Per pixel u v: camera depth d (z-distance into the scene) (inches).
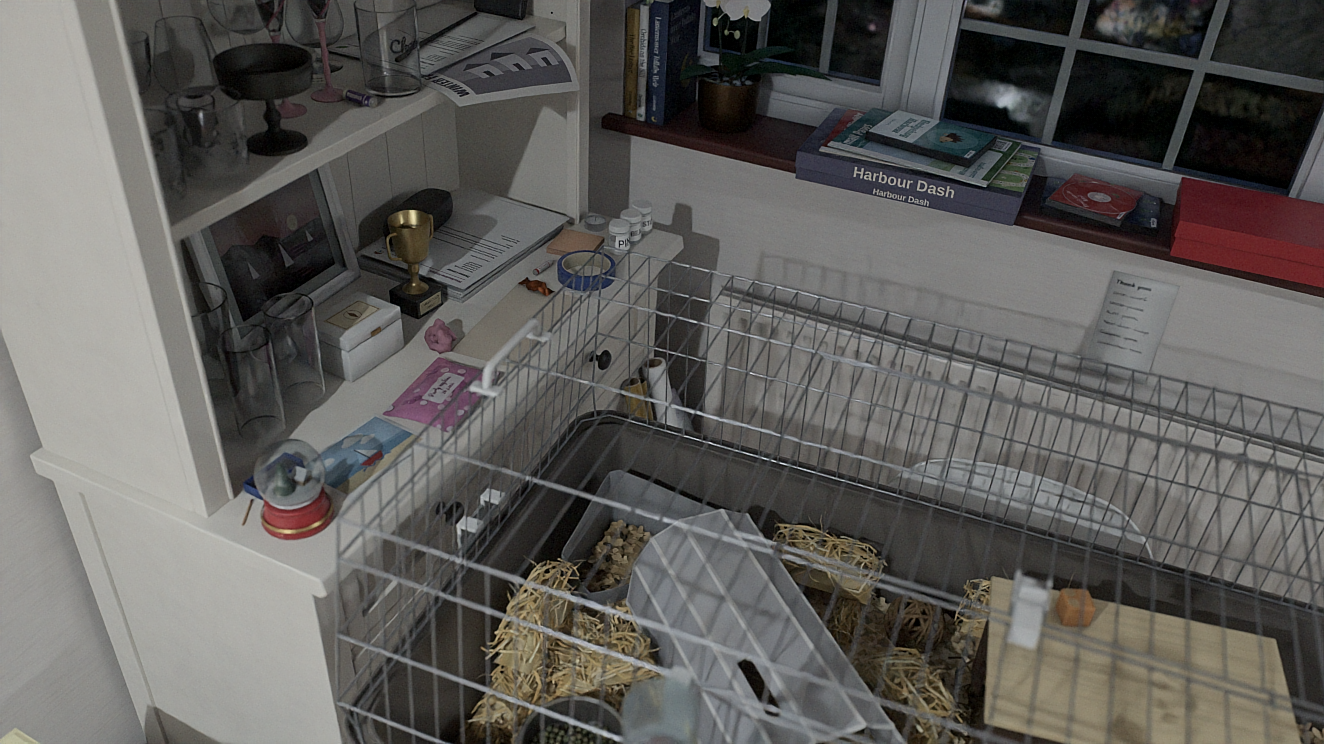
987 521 56.41
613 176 85.80
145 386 46.93
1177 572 54.05
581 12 68.34
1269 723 44.72
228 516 50.52
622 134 83.48
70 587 59.09
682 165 82.55
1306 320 68.50
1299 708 53.36
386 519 51.00
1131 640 48.09
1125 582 54.43
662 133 80.54
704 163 81.63
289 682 55.52
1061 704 45.00
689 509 60.19
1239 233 65.51
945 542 57.10
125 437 49.82
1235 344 71.20
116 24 38.50
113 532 55.58
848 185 73.30
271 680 56.27
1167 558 77.74
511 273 70.30
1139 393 75.83
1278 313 69.02
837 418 84.09
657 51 78.24
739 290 84.09
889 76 78.68
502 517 54.98
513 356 62.42
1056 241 72.92
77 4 36.96
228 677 58.28
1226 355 71.83
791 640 48.51
